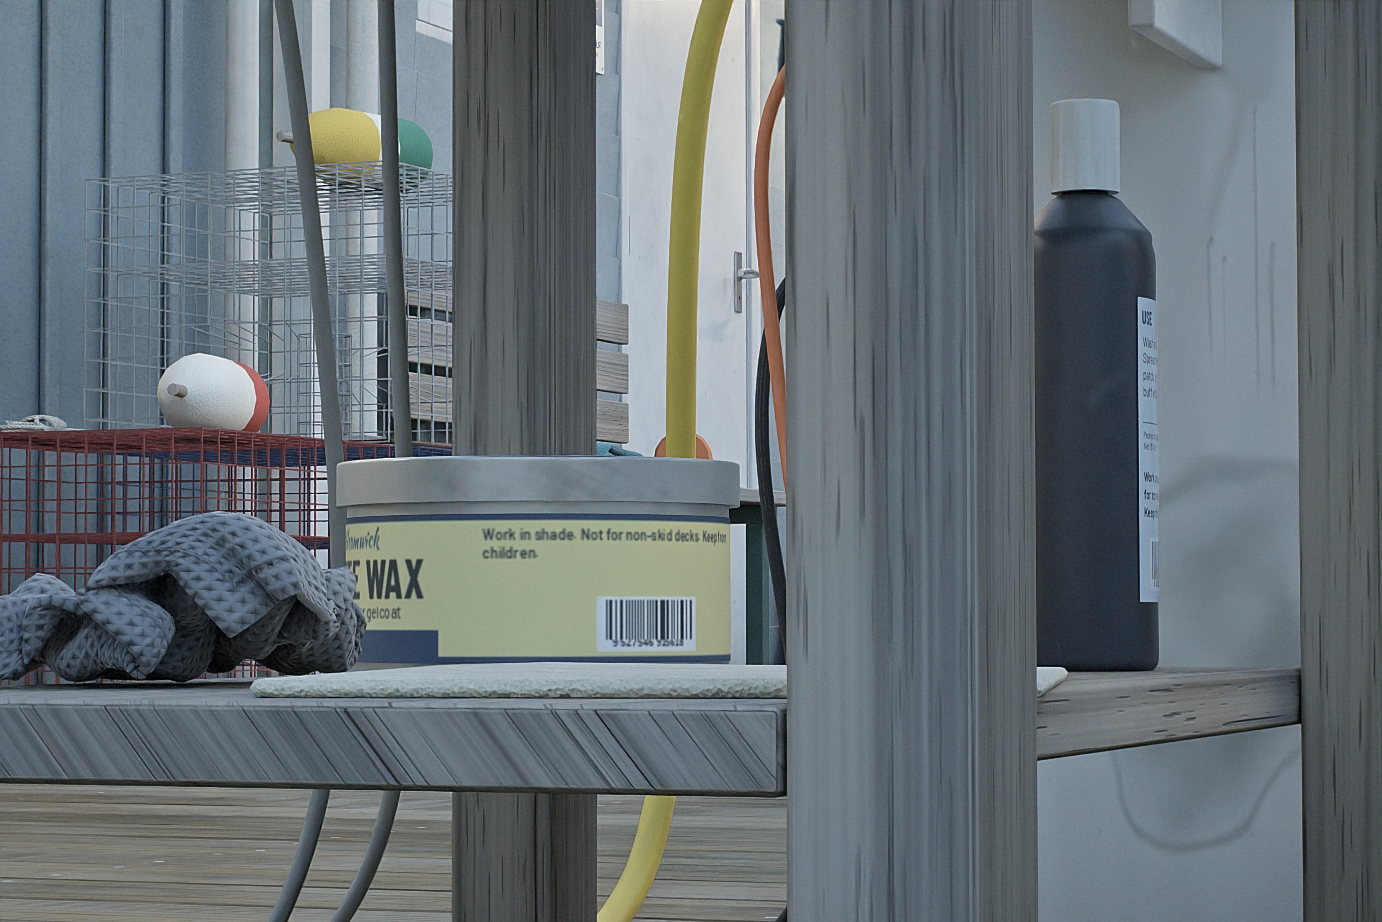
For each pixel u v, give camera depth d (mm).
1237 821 1546
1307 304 1266
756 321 8864
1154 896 1558
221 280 5889
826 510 764
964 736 750
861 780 758
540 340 1377
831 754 761
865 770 758
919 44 760
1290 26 1551
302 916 2126
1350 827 1253
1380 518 1253
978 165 756
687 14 8507
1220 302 1558
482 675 860
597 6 7946
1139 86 1575
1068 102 1243
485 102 1390
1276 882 1538
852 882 758
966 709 750
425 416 6904
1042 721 958
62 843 2820
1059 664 1212
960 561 752
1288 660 1540
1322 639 1259
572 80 1396
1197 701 1123
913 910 753
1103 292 1214
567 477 1086
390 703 805
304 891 2313
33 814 3214
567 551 1088
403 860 2610
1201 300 1561
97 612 938
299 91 1339
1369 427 1256
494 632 1087
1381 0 1260
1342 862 1253
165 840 2855
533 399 1377
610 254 8031
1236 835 1545
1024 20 789
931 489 755
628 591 1094
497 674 869
